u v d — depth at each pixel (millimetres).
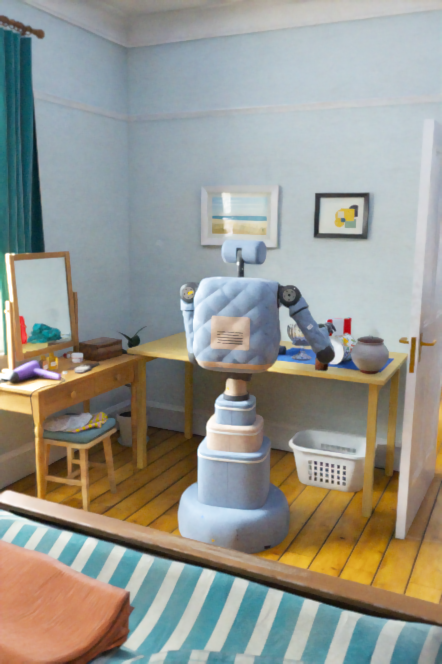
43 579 1497
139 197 4519
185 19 4084
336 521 3310
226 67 4082
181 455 4201
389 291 3848
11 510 2117
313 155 3922
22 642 1277
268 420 4342
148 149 4426
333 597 1618
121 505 3457
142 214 4530
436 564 2908
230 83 4087
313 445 3987
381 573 2826
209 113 4169
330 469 3662
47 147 3754
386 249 3816
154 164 4424
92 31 4008
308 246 4027
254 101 4035
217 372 4462
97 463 3595
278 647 1401
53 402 3109
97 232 4267
